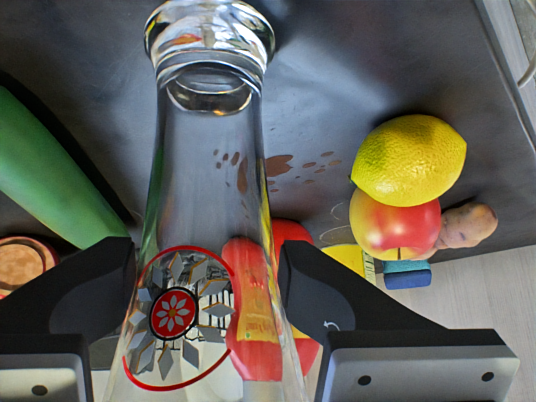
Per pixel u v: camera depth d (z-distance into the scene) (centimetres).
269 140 32.7
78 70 24.7
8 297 12.3
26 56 23.5
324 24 22.5
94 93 26.6
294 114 29.8
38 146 26.4
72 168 30.7
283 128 31.3
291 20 22.1
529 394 59.4
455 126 32.3
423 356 10.2
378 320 12.8
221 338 14.8
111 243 15.6
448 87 27.9
